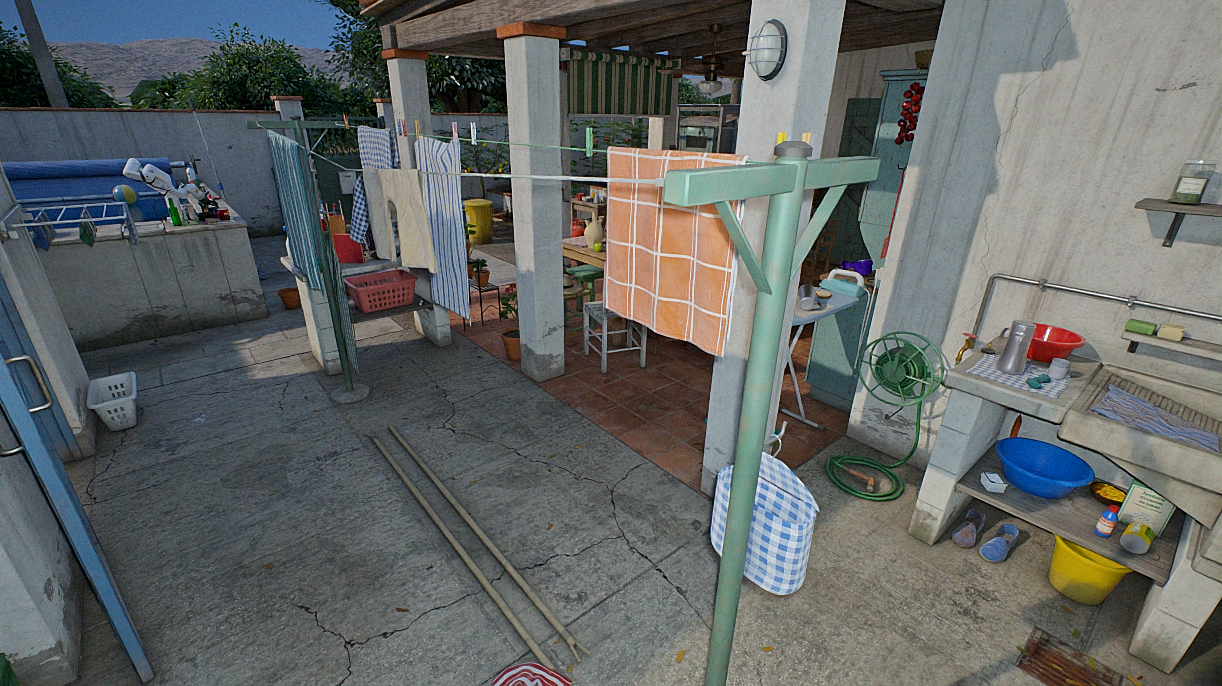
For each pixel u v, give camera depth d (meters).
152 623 2.056
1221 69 1.866
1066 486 2.178
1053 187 2.288
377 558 2.369
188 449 3.103
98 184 6.588
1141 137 2.052
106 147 6.856
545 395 3.755
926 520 2.471
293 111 7.961
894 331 2.956
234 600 2.157
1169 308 2.086
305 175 2.391
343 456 3.062
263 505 2.675
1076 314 2.333
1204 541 1.737
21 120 6.327
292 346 4.467
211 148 7.527
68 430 2.926
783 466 1.058
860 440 3.275
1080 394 2.043
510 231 8.884
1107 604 2.199
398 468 2.920
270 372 4.022
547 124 3.314
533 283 3.641
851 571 2.340
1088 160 2.182
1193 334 2.075
